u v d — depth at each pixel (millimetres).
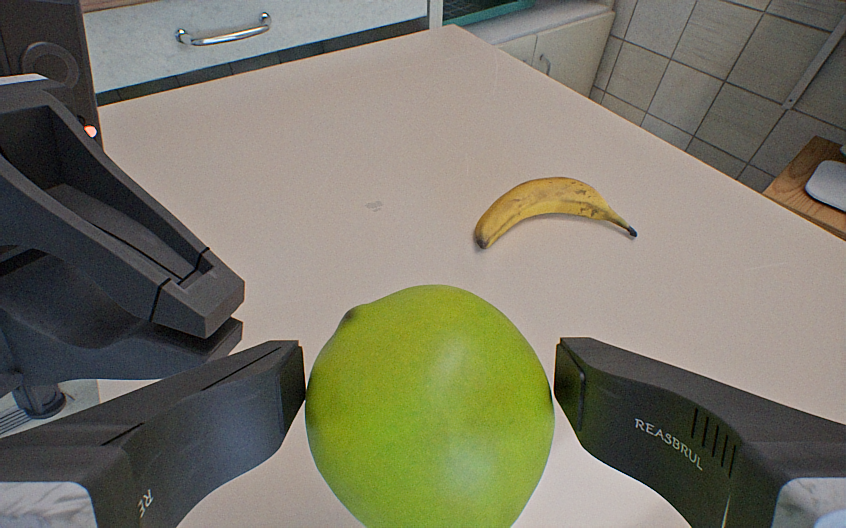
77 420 72
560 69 1162
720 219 428
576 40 1124
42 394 167
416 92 596
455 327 98
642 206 440
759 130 998
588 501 257
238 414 89
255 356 102
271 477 263
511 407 95
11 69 144
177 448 79
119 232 115
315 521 248
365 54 678
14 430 863
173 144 503
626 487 262
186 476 81
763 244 405
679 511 80
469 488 90
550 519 250
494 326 104
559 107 574
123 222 118
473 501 91
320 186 454
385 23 788
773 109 958
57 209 99
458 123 543
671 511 254
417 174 471
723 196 452
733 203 445
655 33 1097
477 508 92
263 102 572
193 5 604
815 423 68
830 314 352
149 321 113
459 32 744
